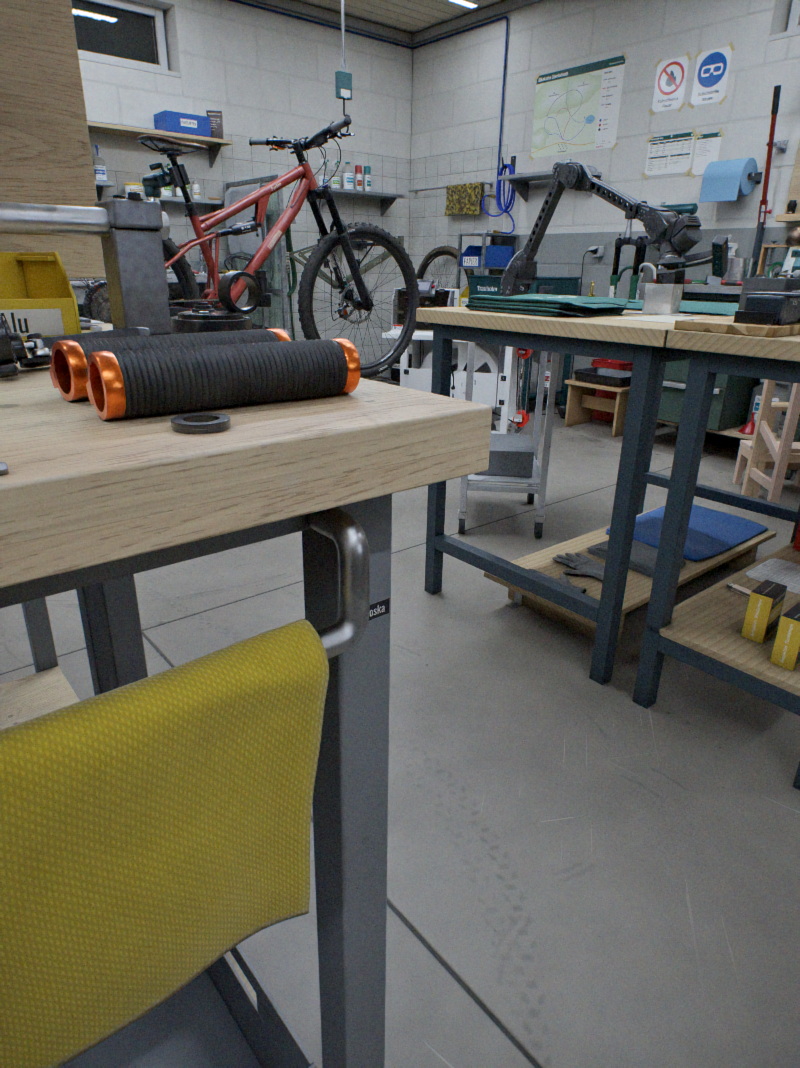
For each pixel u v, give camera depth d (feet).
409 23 17.039
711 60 12.471
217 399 1.069
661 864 3.881
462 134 17.293
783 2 11.682
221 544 1.093
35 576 0.765
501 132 16.308
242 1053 2.379
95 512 0.787
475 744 4.832
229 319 1.479
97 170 13.854
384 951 1.721
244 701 1.023
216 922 1.124
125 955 1.010
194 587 7.101
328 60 16.587
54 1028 0.972
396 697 5.344
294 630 1.099
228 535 1.097
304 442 0.942
